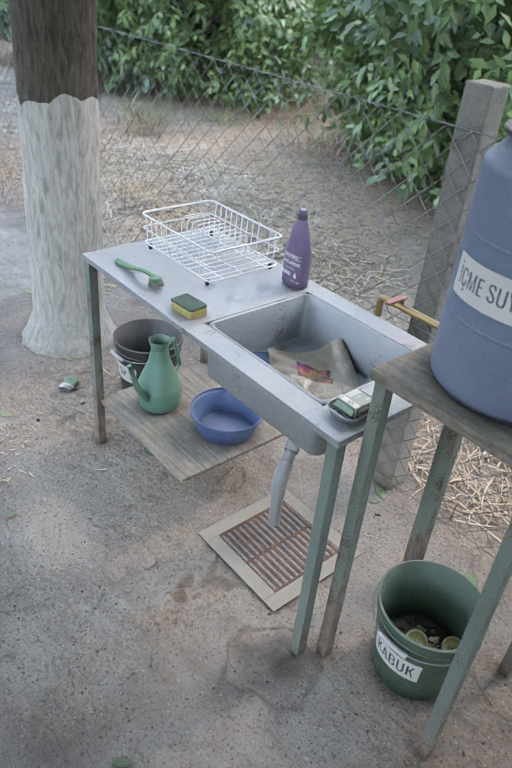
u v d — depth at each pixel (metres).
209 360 1.921
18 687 1.766
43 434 2.644
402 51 4.975
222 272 2.170
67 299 3.032
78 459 2.538
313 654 1.926
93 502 2.358
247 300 2.015
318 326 2.093
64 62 2.492
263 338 2.055
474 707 1.822
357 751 1.696
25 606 1.979
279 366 1.979
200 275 2.084
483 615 1.375
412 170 5.106
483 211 1.157
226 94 8.196
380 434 1.479
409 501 2.495
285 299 2.042
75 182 2.752
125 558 2.164
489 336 1.199
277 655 1.908
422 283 2.117
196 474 2.215
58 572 2.094
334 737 1.722
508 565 1.284
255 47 6.968
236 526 2.313
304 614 1.808
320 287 2.137
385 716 1.781
